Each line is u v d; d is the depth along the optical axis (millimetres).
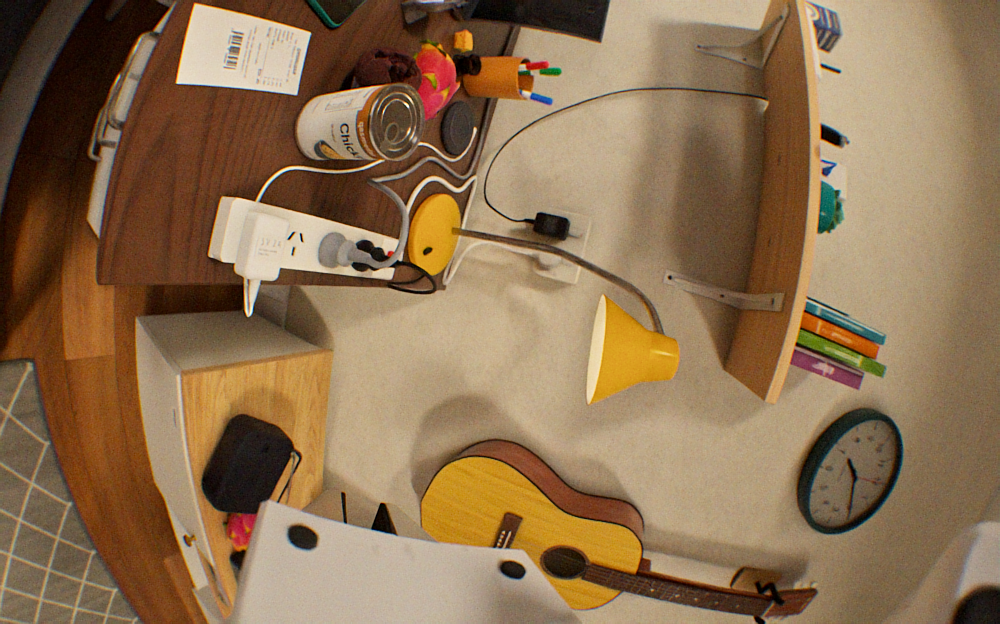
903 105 278
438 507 637
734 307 513
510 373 671
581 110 584
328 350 781
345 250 334
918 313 331
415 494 774
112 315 553
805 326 335
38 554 268
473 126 564
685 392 554
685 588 455
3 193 175
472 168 615
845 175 380
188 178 201
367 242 390
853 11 274
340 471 864
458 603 52
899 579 294
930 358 316
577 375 625
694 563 542
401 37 343
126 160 143
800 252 299
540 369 650
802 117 282
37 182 272
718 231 514
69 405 441
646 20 503
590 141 585
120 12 262
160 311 700
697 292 534
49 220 328
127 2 261
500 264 665
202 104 182
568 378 632
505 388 676
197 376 457
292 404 695
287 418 688
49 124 249
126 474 613
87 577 401
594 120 577
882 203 354
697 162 515
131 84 246
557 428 644
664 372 357
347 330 812
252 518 552
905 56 236
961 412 262
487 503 597
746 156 475
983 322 229
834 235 416
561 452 643
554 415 644
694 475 548
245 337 712
